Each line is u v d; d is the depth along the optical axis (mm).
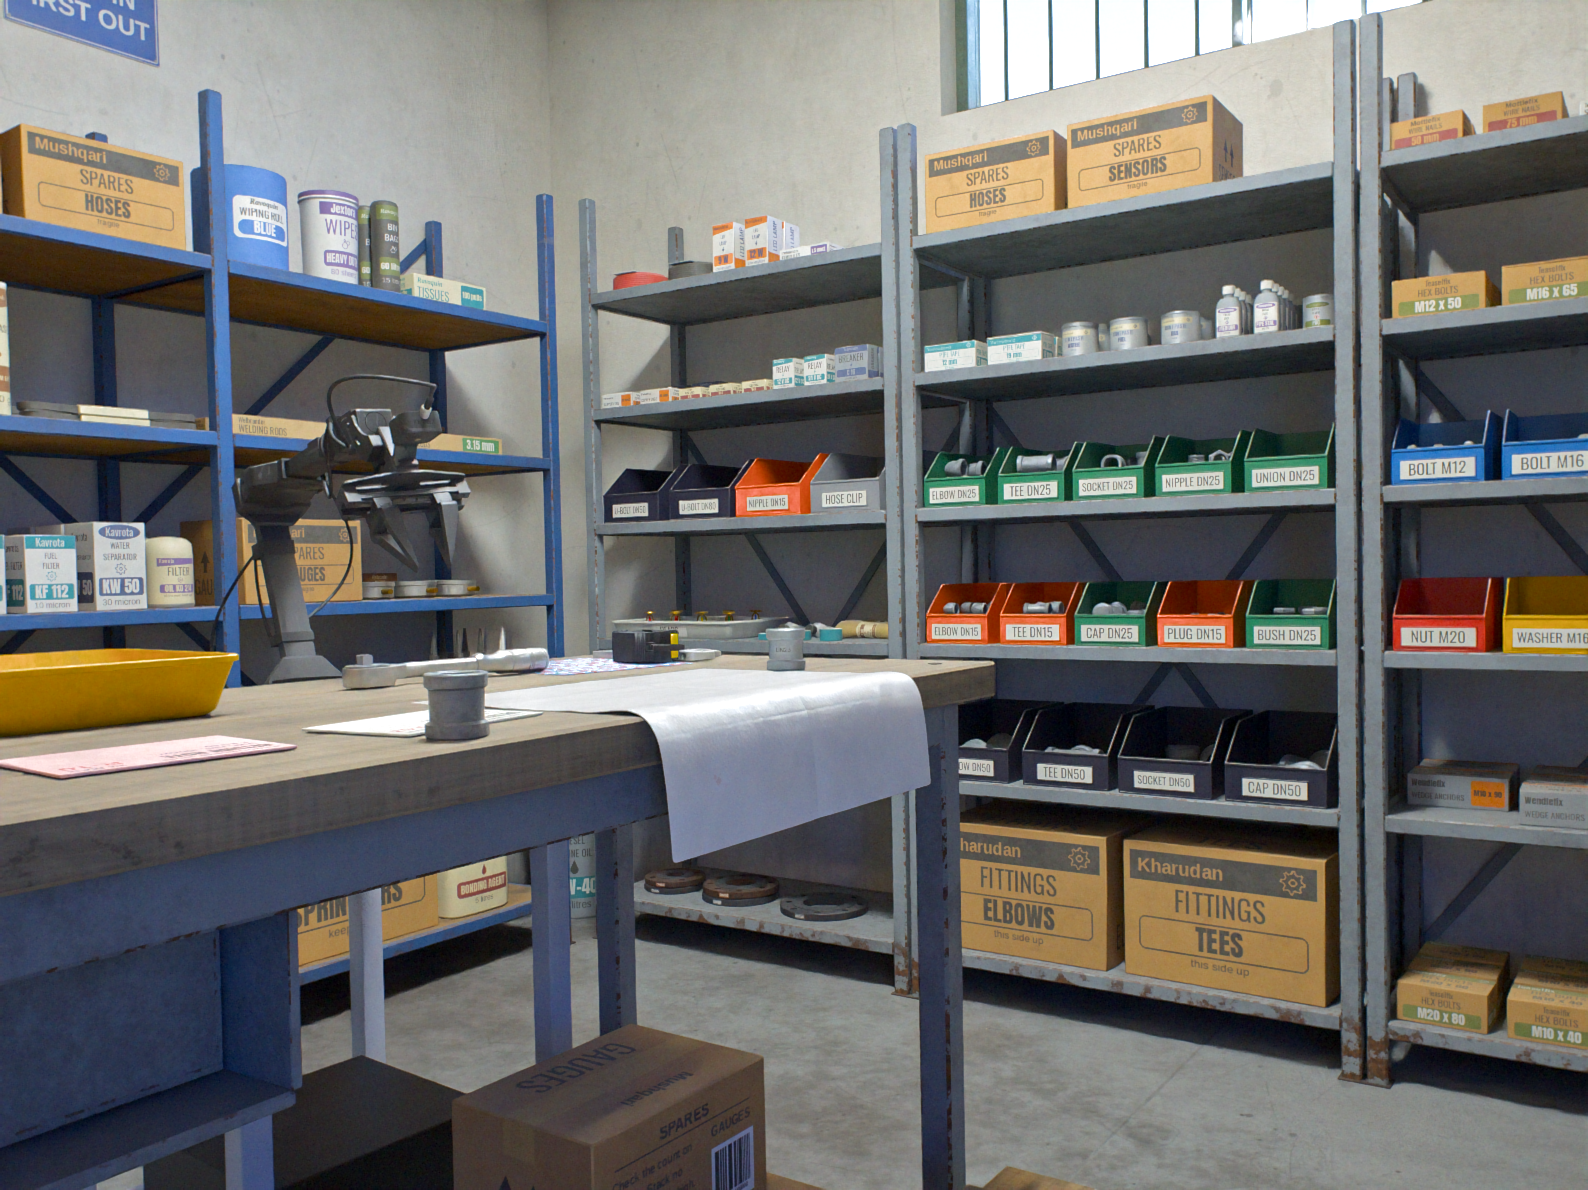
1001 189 2846
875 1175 2128
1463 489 2335
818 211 3558
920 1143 2242
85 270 2671
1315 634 2493
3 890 644
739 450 3732
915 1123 2323
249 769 797
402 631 3629
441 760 867
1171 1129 2279
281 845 802
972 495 2881
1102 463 2816
